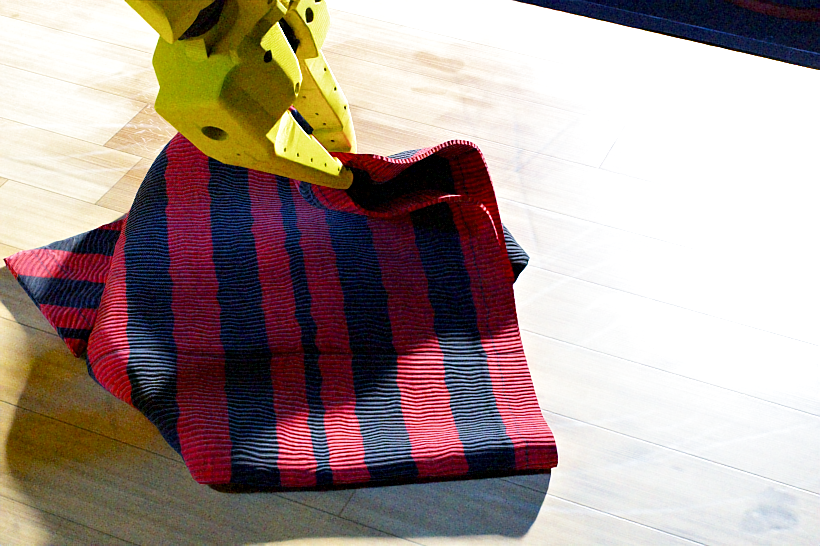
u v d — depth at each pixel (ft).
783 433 1.973
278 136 1.892
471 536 1.826
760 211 2.343
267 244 2.135
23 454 1.910
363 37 2.712
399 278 2.103
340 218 2.200
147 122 2.487
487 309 2.098
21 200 2.316
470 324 2.083
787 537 1.837
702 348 2.096
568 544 1.820
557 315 2.142
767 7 7.004
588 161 2.434
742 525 1.850
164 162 2.261
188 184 2.231
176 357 1.972
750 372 2.061
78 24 2.721
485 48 2.694
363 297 2.067
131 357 1.960
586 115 2.537
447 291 2.105
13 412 1.966
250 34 1.818
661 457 1.935
